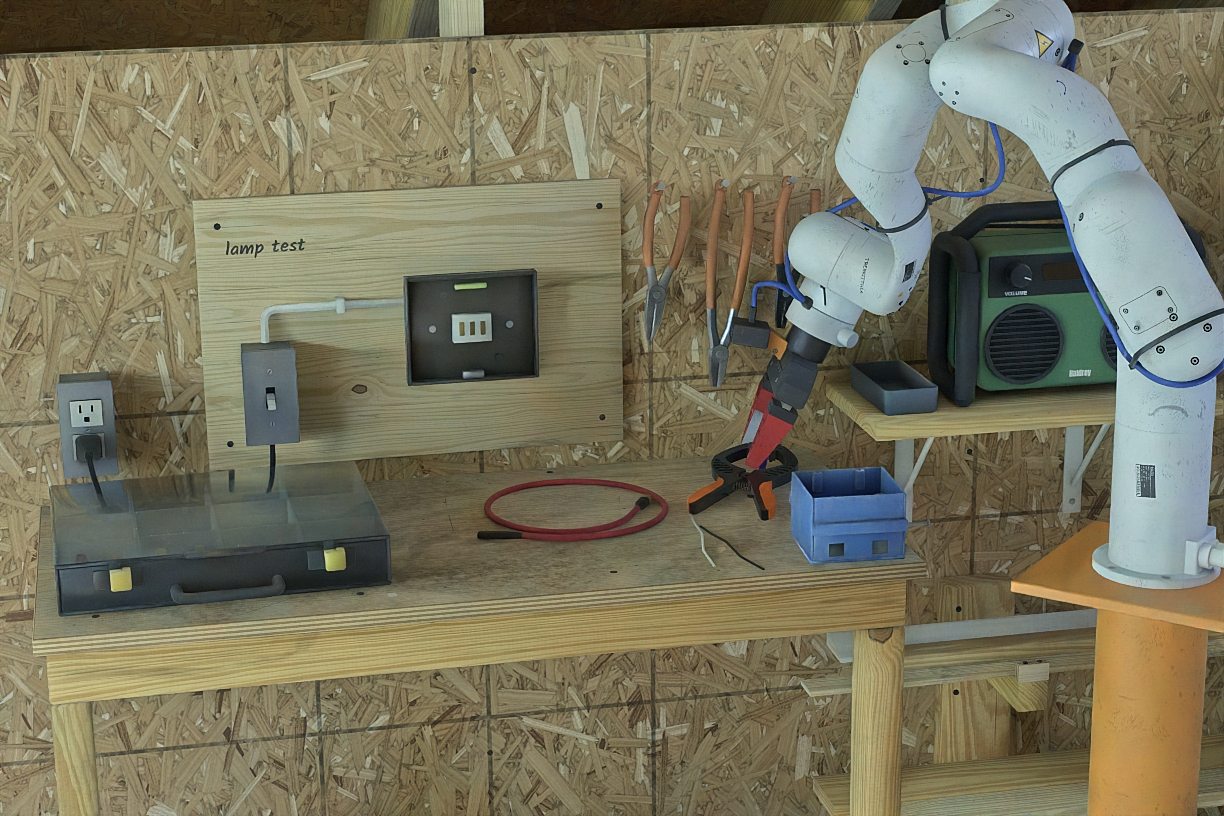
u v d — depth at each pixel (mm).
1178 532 2280
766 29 2645
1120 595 2266
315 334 2619
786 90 2670
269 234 2578
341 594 2335
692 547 2457
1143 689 2321
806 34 2656
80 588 2280
